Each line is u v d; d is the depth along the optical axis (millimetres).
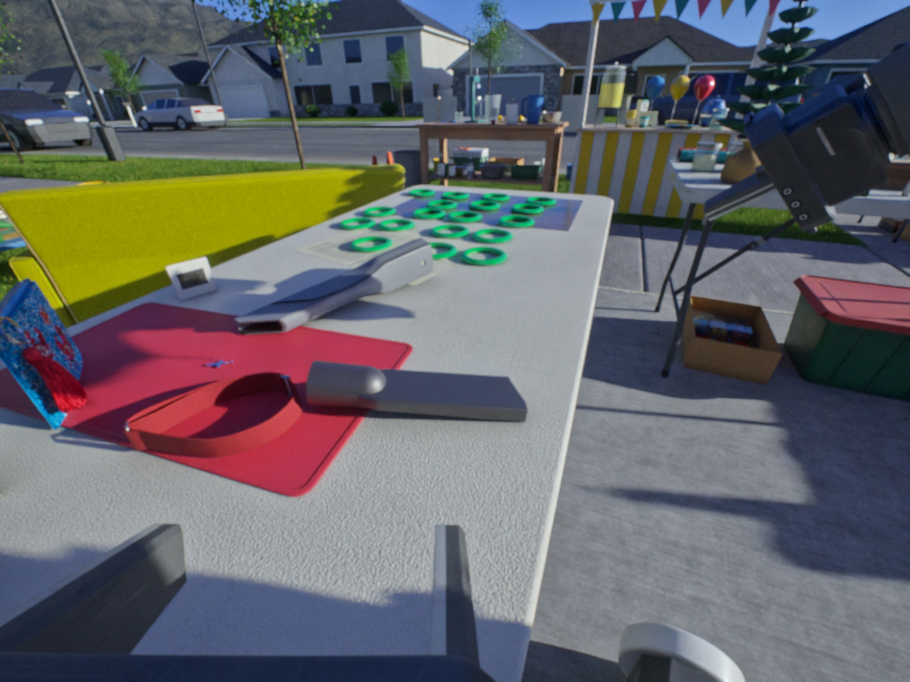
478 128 3684
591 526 1027
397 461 290
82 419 330
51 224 1186
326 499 263
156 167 7212
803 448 1241
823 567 922
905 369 1360
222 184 1266
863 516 1033
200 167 6981
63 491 269
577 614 850
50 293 1294
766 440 1274
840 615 834
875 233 3214
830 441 1264
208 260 1399
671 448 1252
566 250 689
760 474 1159
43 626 73
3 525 247
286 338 440
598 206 969
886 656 767
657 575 917
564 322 467
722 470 1174
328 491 268
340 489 270
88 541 238
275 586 215
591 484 1140
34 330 329
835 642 791
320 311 467
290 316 443
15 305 319
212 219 1323
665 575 917
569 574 923
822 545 968
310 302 463
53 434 317
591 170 3538
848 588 880
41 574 221
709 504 1076
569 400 346
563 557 958
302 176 1329
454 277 590
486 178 3984
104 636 87
